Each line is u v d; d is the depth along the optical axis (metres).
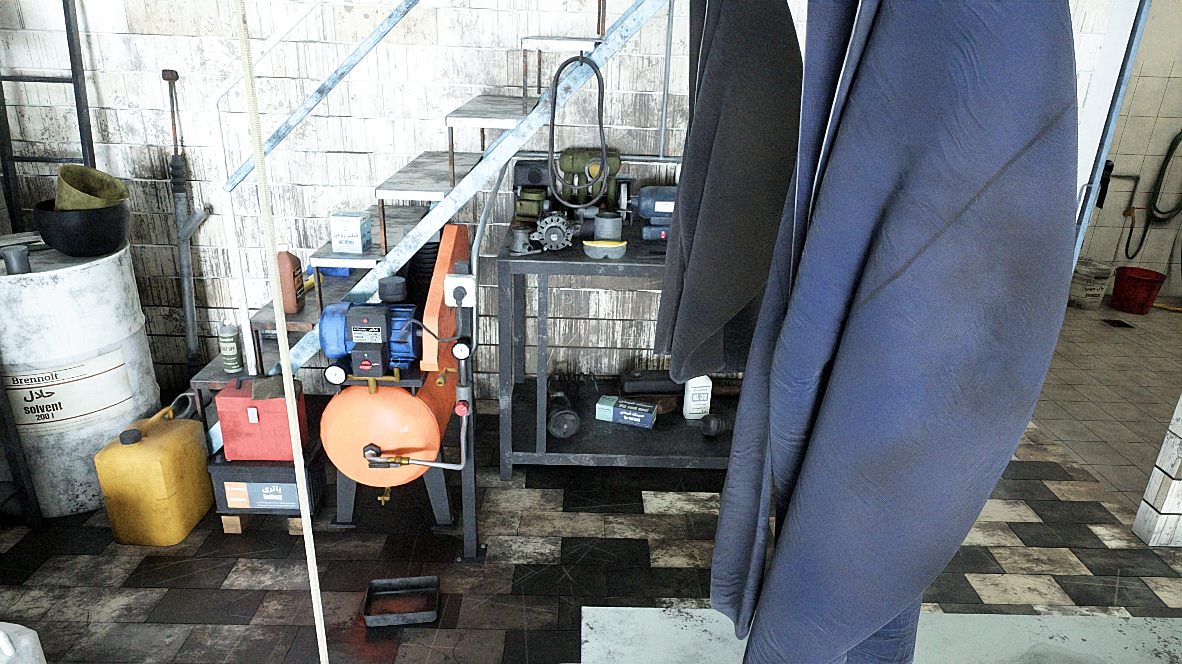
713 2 1.007
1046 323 0.485
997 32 0.419
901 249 0.458
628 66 2.974
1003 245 0.459
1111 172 4.729
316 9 2.880
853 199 0.483
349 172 3.115
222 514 2.636
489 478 2.908
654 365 3.467
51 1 2.856
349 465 2.333
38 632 2.106
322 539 2.530
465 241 2.819
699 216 1.076
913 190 0.449
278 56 2.942
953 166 0.440
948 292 0.462
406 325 2.264
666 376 3.227
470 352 2.130
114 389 2.579
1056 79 0.435
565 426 2.913
